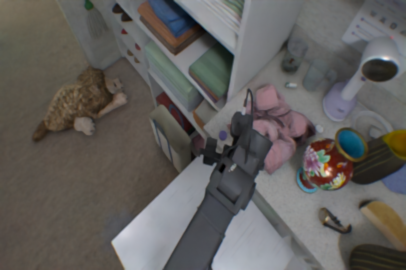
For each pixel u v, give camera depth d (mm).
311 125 718
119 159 1701
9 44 2211
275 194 679
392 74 579
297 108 817
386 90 744
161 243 623
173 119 1497
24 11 2431
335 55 812
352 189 689
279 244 627
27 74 2049
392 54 562
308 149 594
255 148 376
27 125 1817
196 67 988
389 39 594
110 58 2068
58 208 1538
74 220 1506
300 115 712
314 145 586
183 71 1059
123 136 1787
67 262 1397
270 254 615
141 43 1342
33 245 1436
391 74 580
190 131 1661
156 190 1603
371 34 694
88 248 1433
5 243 1438
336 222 633
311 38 851
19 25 2333
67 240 1452
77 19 1659
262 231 641
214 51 1032
